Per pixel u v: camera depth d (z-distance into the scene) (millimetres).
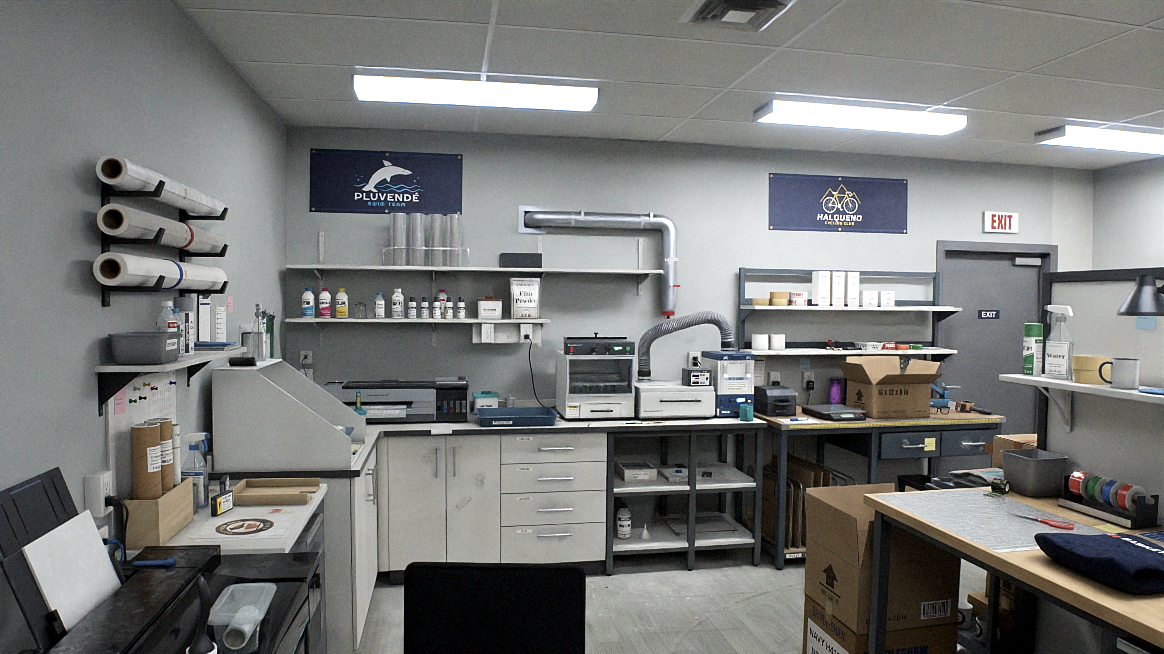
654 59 3165
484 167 4621
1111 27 2616
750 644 3335
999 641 2964
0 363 1544
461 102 3648
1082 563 1785
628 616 3645
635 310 4826
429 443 3974
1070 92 3459
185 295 2714
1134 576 1715
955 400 5376
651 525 4623
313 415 2970
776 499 4464
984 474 2955
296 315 4452
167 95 2499
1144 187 4994
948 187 5207
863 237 5099
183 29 2631
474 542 4035
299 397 3449
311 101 3856
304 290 4455
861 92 3593
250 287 3633
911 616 2763
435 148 4564
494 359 4675
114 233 1925
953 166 5209
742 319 4842
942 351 4929
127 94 2175
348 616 3017
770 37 2870
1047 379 2518
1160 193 4869
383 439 3932
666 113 4081
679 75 3386
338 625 3011
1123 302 2396
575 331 4760
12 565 1342
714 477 4459
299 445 2965
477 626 1652
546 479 4049
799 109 3793
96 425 1999
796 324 5031
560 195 4712
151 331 2393
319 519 2609
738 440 4893
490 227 4641
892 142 4692
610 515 4177
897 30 2752
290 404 2953
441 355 4615
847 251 5080
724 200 4908
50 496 1557
